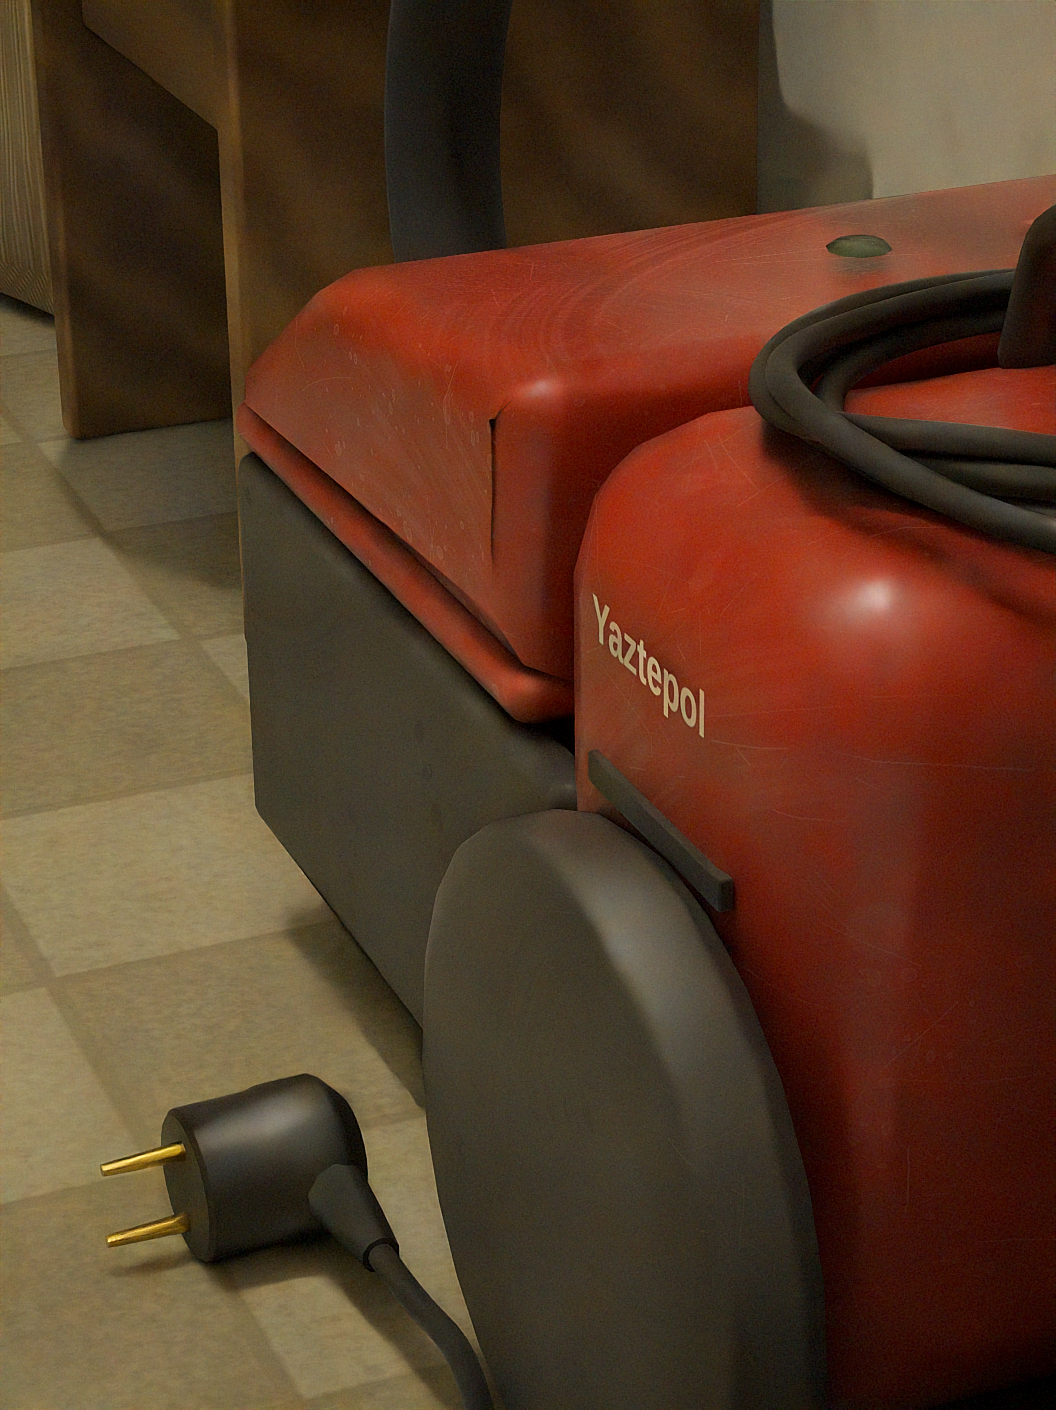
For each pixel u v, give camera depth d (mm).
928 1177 618
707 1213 585
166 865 948
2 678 1066
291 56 999
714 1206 585
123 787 994
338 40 1003
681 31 1045
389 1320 748
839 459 613
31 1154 812
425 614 742
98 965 896
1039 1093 617
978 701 582
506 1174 664
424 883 777
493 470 687
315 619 821
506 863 642
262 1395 724
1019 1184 624
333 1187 754
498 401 683
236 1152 754
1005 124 987
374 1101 832
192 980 888
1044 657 586
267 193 1013
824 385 647
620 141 1051
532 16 1024
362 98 1013
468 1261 697
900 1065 607
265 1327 747
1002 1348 642
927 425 595
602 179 1054
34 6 1199
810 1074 611
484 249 980
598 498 659
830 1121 613
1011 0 972
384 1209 789
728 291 734
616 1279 615
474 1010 665
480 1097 671
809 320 665
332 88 1008
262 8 990
